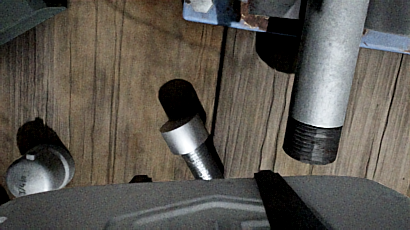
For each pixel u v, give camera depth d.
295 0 0.193
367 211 0.068
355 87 0.259
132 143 0.280
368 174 0.272
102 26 0.263
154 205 0.069
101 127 0.279
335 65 0.183
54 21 0.264
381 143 0.266
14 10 0.232
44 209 0.070
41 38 0.268
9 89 0.277
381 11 0.190
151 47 0.263
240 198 0.075
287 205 0.056
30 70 0.273
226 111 0.269
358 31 0.184
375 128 0.265
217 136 0.274
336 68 0.183
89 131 0.280
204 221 0.063
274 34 0.255
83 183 0.289
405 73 0.255
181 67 0.265
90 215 0.065
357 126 0.265
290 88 0.263
